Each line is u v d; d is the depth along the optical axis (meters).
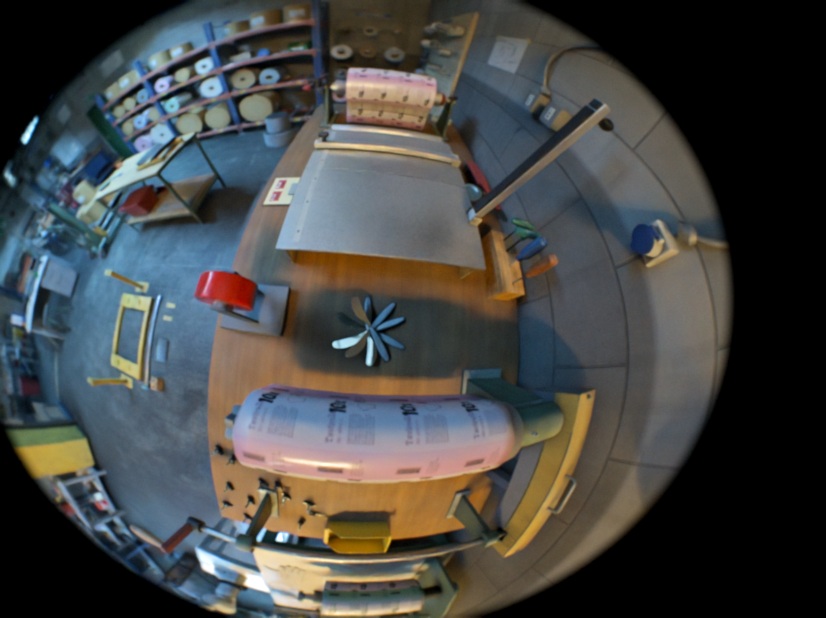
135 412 1.047
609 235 0.205
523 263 0.504
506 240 0.492
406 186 0.493
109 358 1.161
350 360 0.463
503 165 0.532
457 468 0.183
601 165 0.165
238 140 2.031
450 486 0.360
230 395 0.425
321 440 0.197
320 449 0.190
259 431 0.196
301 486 0.359
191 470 0.953
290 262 0.527
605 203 0.194
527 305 0.481
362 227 0.447
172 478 0.882
